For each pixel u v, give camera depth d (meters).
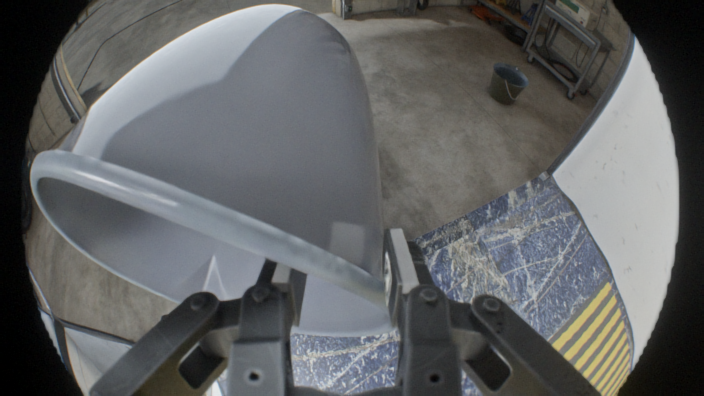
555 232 0.588
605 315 0.467
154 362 0.051
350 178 0.143
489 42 2.560
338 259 0.094
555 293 0.511
